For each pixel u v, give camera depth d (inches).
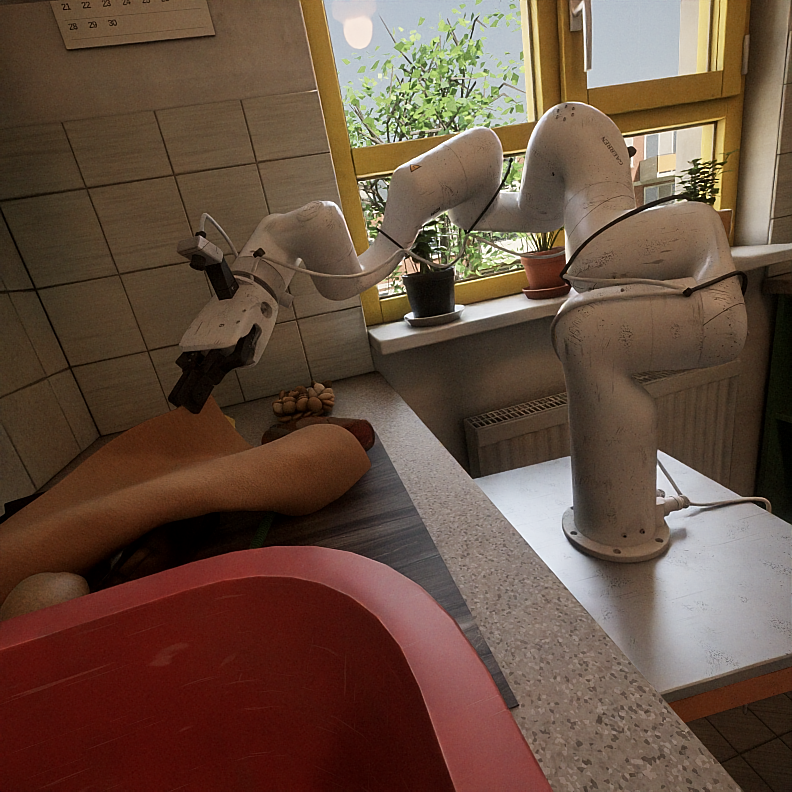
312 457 17.48
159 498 13.32
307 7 32.98
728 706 15.15
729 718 38.83
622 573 19.26
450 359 40.02
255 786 6.66
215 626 6.21
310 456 17.45
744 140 44.19
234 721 6.46
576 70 37.79
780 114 40.73
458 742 3.62
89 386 33.41
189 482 14.08
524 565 13.29
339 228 21.79
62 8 27.10
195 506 13.88
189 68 29.56
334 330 36.52
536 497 25.76
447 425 41.89
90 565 12.69
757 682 14.99
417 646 4.56
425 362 39.54
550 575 12.73
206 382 19.07
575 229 20.40
